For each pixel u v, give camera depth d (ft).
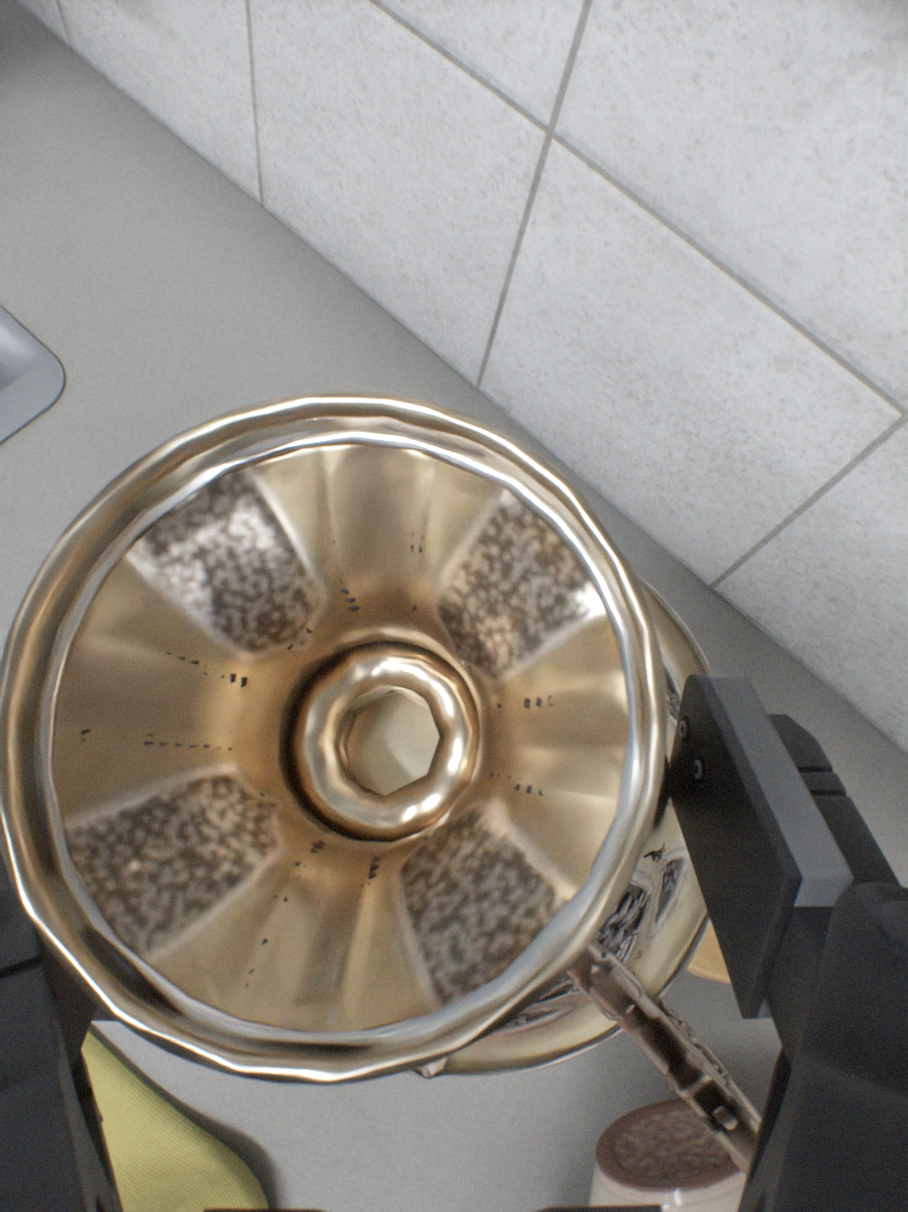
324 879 0.251
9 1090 0.188
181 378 1.331
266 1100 1.026
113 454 1.272
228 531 0.259
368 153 1.177
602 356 1.142
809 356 0.920
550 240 1.060
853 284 0.826
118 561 0.249
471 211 1.120
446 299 1.289
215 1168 0.963
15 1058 0.210
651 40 0.788
